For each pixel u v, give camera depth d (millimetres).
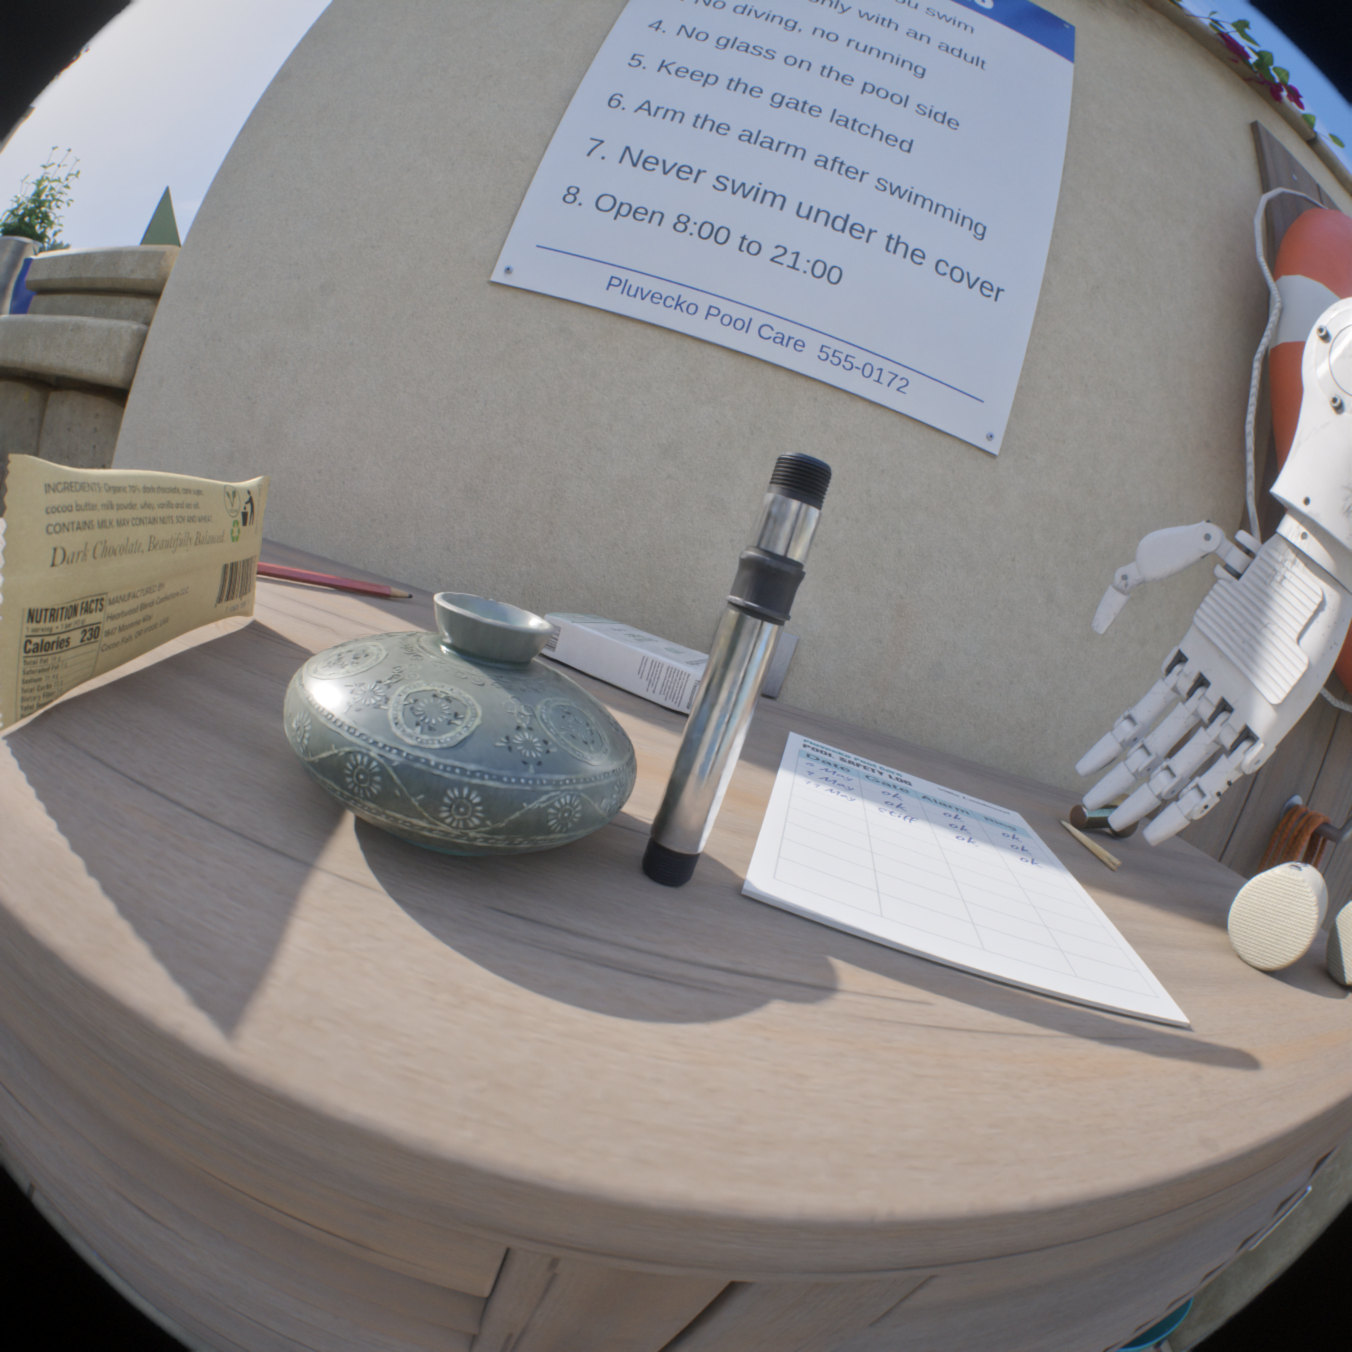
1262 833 510
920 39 382
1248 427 403
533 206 405
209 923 82
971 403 443
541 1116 75
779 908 160
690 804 149
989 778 432
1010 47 382
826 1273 71
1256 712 221
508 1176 64
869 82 392
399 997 87
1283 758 496
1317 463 175
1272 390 391
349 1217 81
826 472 140
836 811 246
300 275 406
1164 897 259
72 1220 115
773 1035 108
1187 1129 89
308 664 130
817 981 130
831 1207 70
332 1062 69
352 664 125
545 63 383
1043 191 412
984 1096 100
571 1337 91
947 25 378
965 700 486
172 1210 91
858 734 439
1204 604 256
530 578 457
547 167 400
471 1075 78
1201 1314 313
